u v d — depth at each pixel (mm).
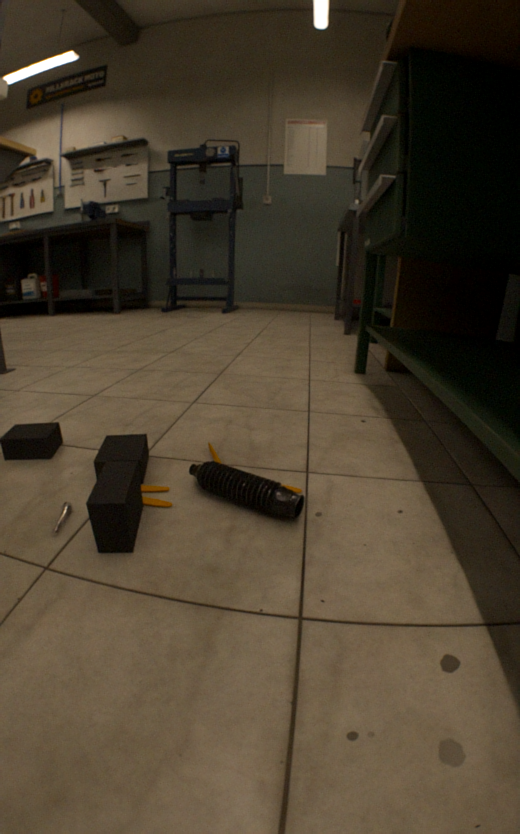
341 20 2379
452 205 617
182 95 2930
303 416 851
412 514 496
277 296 3653
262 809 170
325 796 178
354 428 792
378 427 802
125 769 189
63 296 3317
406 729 221
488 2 296
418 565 399
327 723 232
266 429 773
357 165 2388
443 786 172
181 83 2874
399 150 607
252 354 1507
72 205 3498
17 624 294
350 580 381
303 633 317
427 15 380
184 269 3676
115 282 3102
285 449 687
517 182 567
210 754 208
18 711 213
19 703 220
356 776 190
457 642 294
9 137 3235
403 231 672
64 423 771
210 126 3045
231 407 895
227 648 299
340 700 251
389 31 487
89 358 1407
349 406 929
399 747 207
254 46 2628
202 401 931
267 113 2927
